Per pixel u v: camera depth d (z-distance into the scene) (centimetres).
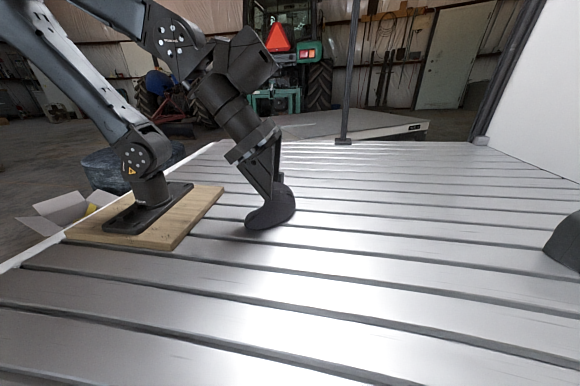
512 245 34.6
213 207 48.1
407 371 20.7
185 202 47.1
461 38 568.9
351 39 70.9
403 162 65.9
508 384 20.1
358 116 167.3
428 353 22.0
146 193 42.0
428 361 21.4
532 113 61.1
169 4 687.1
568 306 26.1
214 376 21.0
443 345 22.5
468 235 36.6
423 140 149.1
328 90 325.7
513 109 66.8
